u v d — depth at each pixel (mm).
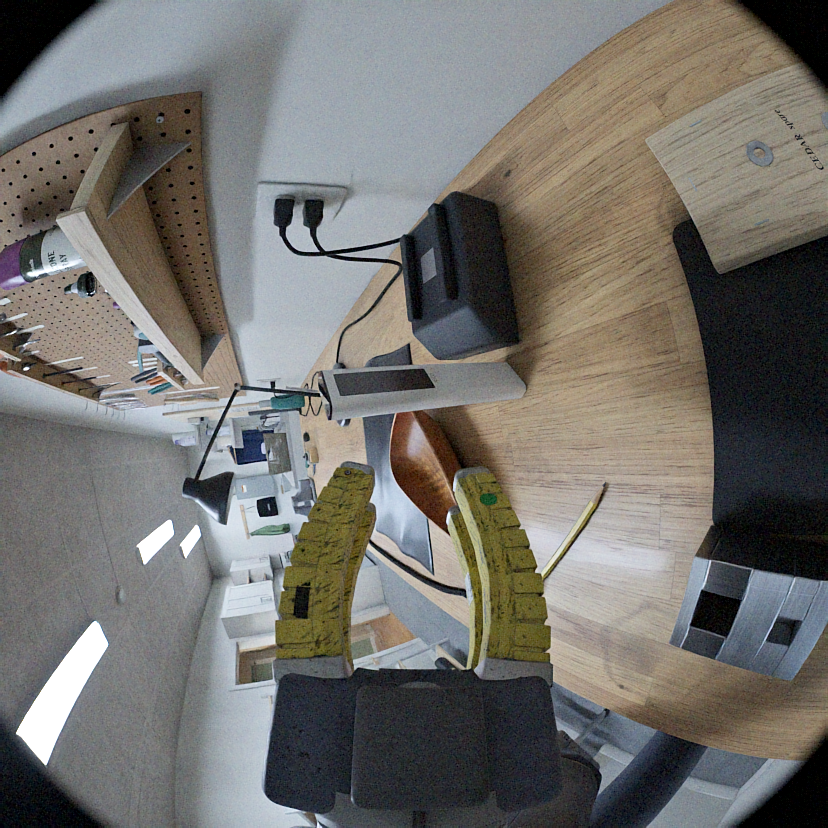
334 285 619
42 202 114
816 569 52
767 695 57
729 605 109
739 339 115
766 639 66
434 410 435
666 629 157
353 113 221
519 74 177
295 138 237
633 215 162
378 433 628
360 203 377
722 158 79
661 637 159
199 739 1193
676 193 128
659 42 68
